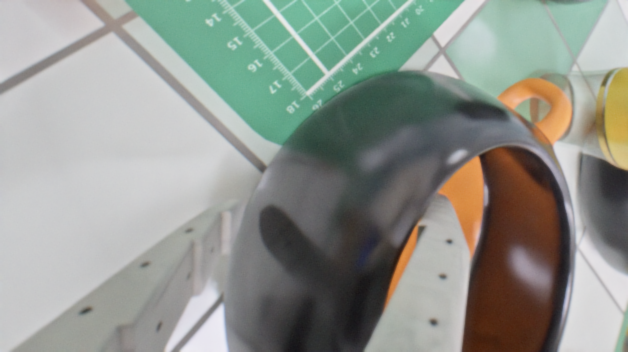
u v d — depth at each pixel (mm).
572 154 239
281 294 83
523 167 144
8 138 88
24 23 92
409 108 109
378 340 59
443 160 94
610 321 246
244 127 120
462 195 161
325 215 87
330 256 82
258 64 123
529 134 118
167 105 108
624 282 263
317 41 137
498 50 204
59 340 55
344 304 77
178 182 108
